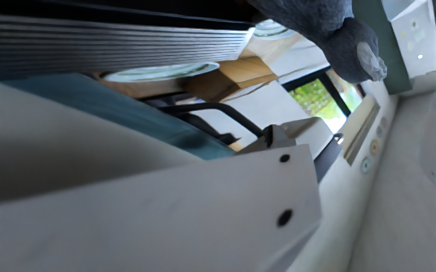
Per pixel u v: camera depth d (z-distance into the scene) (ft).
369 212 4.517
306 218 0.257
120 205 0.205
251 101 2.642
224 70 1.131
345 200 4.009
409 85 8.060
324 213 3.412
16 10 0.486
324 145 0.657
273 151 0.318
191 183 0.233
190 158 0.377
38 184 0.289
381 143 6.642
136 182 0.221
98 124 0.325
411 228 3.748
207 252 0.198
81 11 0.510
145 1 0.401
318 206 0.279
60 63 0.490
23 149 0.288
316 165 0.627
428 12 5.662
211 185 0.238
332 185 3.718
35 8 0.487
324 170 0.657
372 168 5.500
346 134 4.919
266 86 2.886
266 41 1.105
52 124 0.302
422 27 6.008
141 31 0.432
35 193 0.288
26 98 0.307
